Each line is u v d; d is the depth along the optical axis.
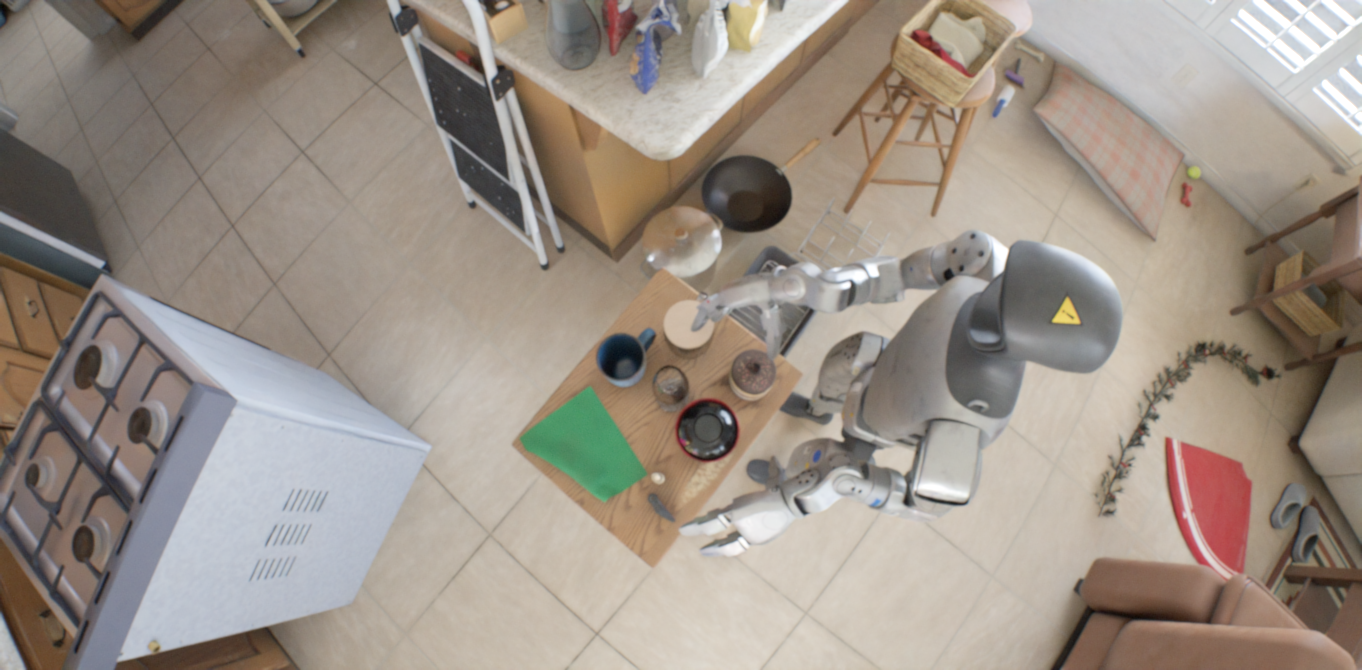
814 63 2.106
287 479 0.996
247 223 1.907
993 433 0.570
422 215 1.903
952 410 0.572
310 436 1.027
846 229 1.889
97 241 1.774
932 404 0.587
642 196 1.677
